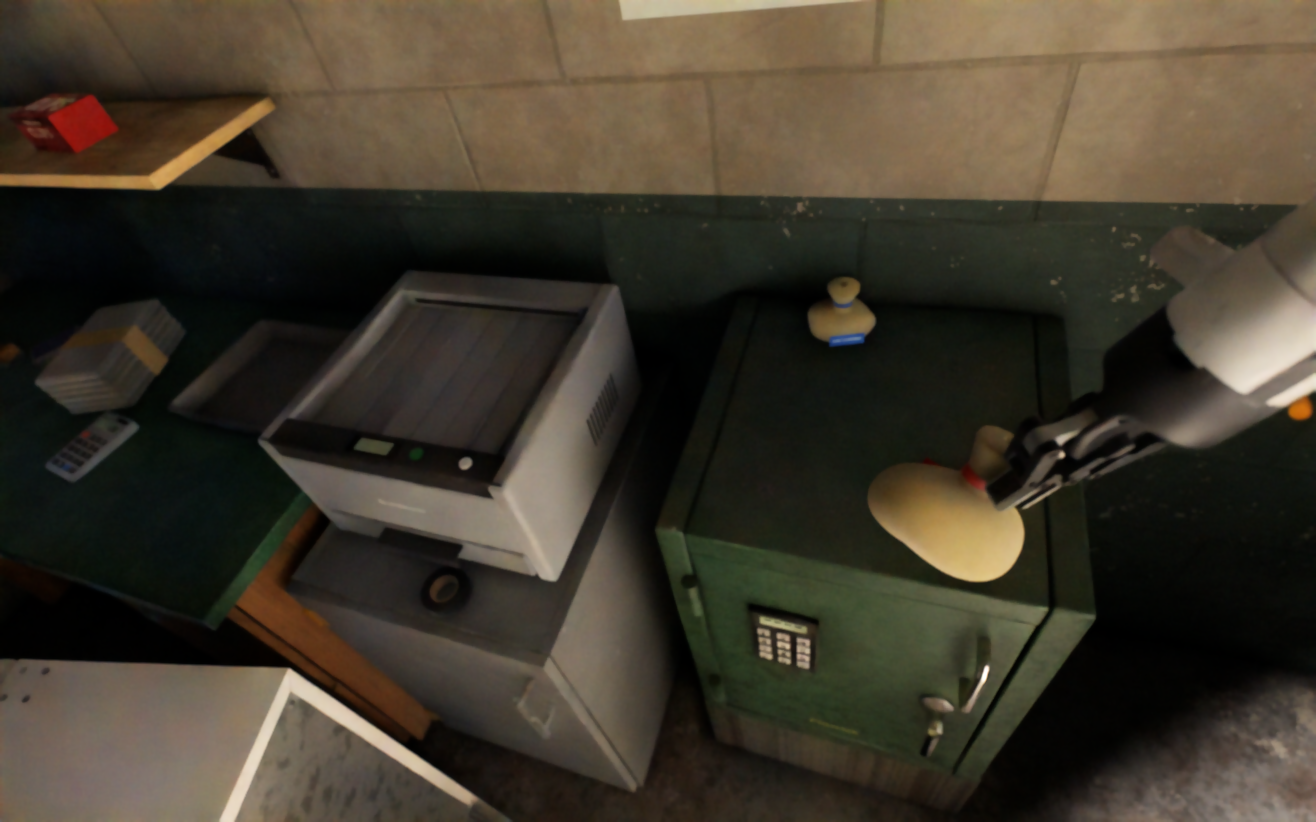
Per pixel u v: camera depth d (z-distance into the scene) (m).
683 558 0.822
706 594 0.882
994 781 1.295
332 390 1.003
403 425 0.932
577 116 0.938
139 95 1.192
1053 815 1.243
